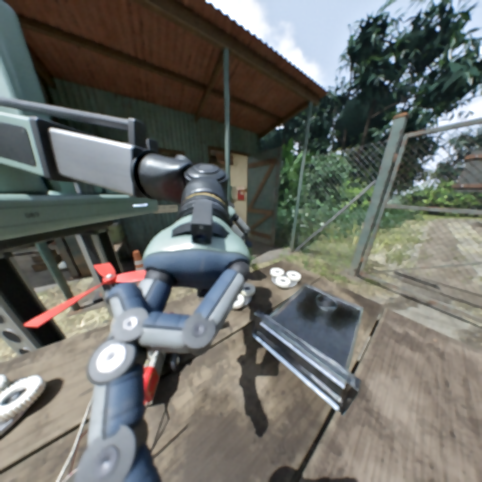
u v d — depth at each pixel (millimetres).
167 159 191
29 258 2406
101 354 62
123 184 198
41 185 326
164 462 142
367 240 1841
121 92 1820
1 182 265
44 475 128
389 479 133
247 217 3658
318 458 147
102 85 1699
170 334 68
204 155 2691
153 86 1787
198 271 101
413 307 1453
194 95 1980
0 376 183
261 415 181
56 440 154
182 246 99
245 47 1348
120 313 68
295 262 2499
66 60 1354
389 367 234
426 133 1241
